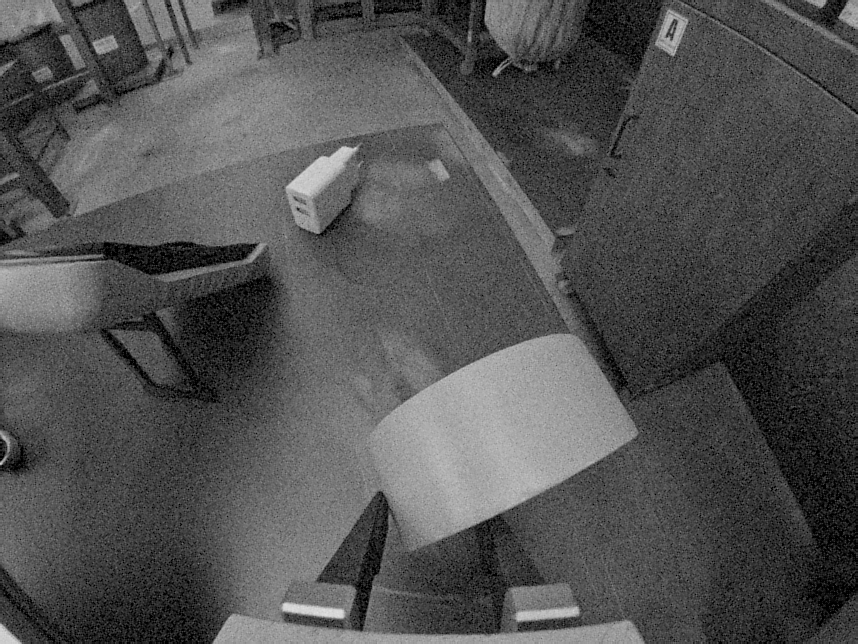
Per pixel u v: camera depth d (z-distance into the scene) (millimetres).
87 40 1805
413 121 1904
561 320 270
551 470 111
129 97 2287
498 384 126
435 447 126
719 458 1015
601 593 178
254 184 347
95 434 219
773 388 985
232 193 341
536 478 111
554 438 116
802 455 894
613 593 177
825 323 781
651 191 764
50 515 188
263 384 243
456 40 2048
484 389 126
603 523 198
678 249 734
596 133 1768
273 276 289
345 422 231
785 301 727
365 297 279
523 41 1164
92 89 2271
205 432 225
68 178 1782
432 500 122
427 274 289
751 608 772
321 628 70
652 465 1018
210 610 171
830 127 364
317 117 1941
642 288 882
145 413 229
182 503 201
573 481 212
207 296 279
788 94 405
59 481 200
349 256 298
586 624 169
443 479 121
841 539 756
